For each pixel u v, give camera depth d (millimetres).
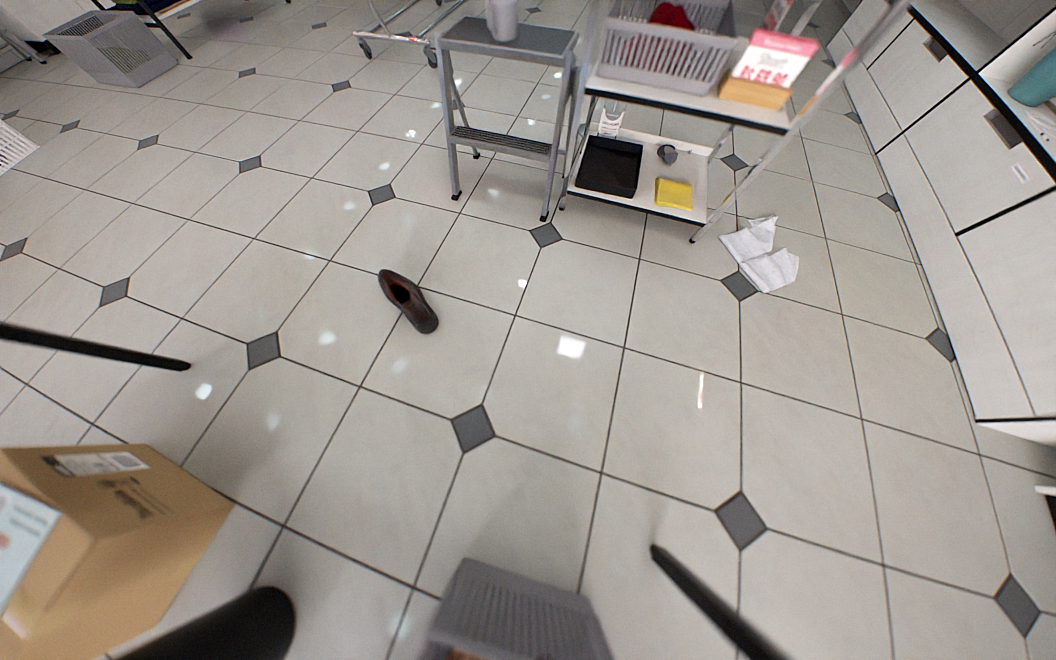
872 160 1186
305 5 1909
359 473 640
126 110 1322
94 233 954
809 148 1209
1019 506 611
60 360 743
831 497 627
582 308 835
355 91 1361
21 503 393
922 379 751
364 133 1204
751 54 544
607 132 982
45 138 1235
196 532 537
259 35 1687
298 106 1304
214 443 660
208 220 978
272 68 1481
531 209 1009
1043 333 618
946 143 930
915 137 1044
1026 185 703
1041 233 657
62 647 369
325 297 842
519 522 604
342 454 657
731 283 882
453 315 820
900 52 1183
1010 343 672
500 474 644
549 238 951
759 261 910
